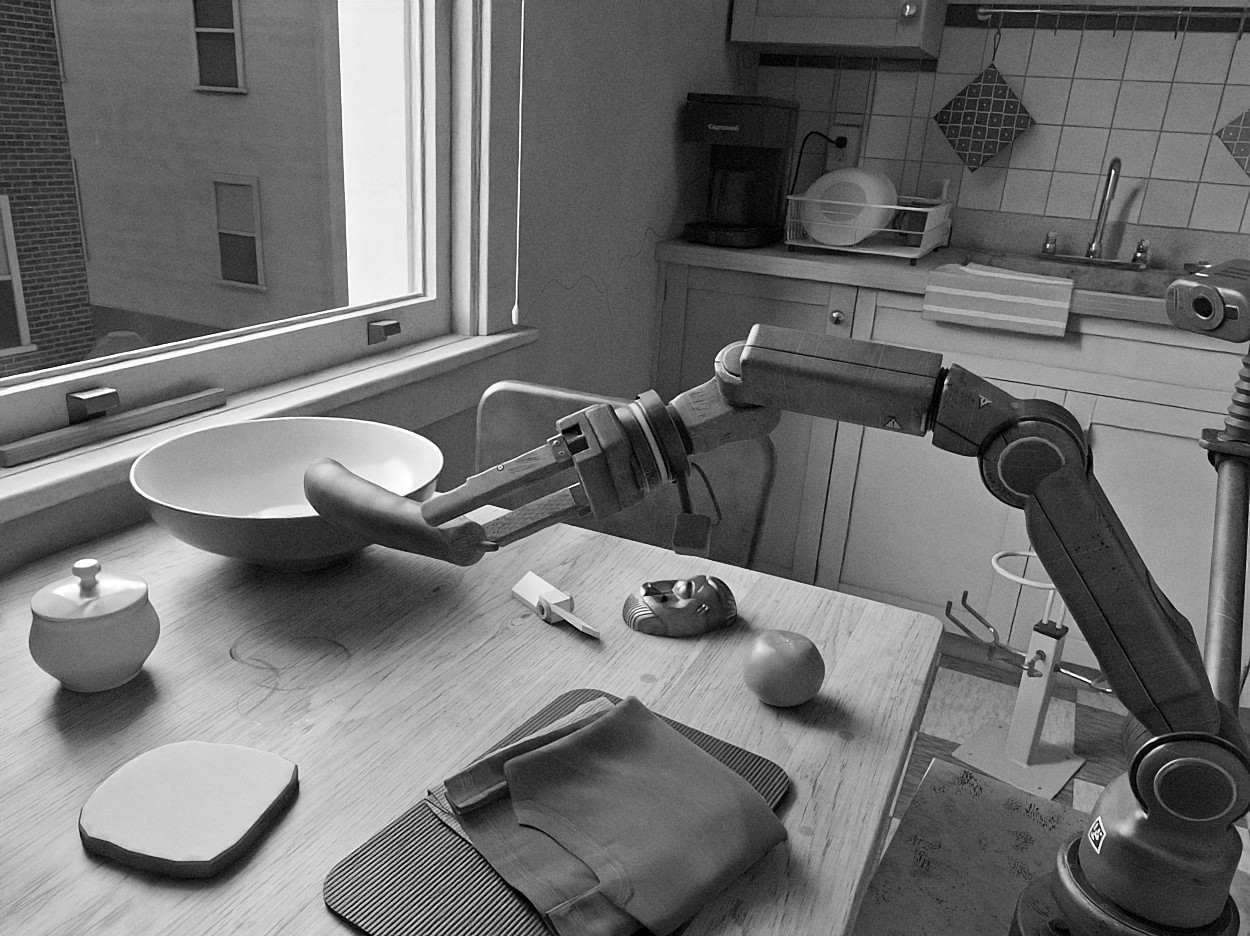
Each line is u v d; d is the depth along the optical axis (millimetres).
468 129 1509
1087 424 1993
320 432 1071
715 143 2165
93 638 698
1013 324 1967
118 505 1032
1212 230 2309
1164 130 2291
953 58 2434
